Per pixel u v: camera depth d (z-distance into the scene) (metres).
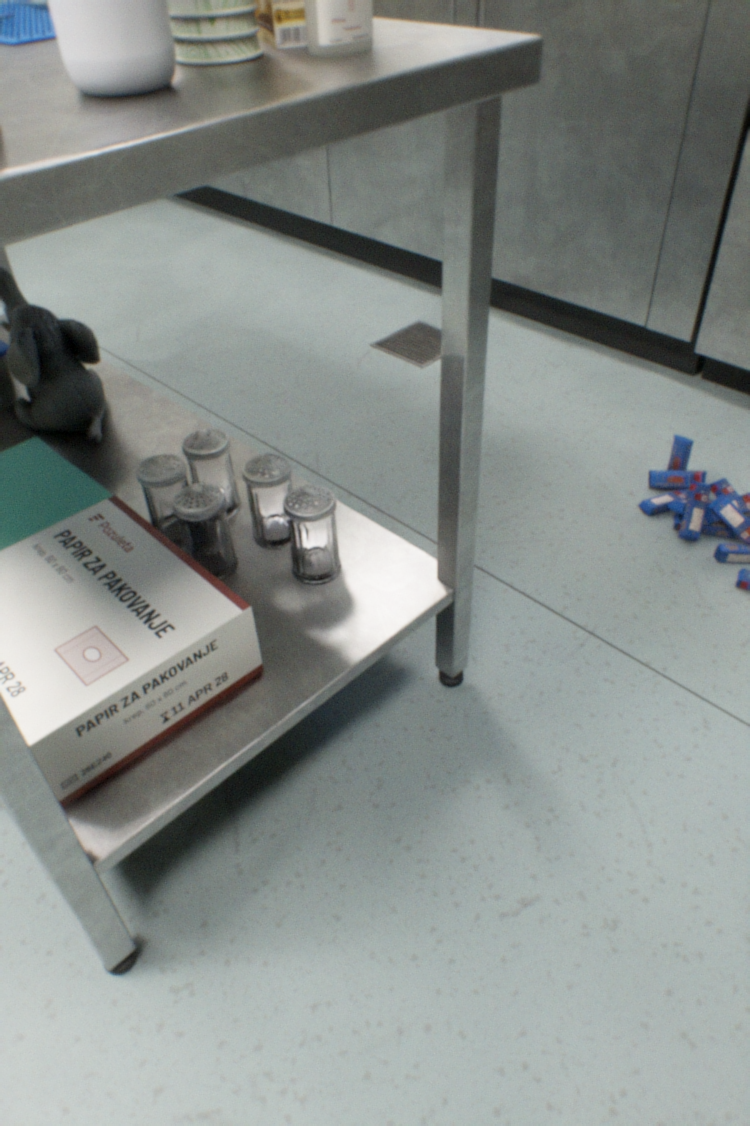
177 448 1.477
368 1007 0.957
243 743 0.978
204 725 1.000
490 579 1.509
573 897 1.048
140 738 0.957
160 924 1.042
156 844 1.128
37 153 0.498
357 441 1.881
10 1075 0.918
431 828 1.129
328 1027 0.943
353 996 0.967
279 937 1.024
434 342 2.236
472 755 1.218
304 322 2.374
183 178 0.549
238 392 2.077
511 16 1.851
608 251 1.966
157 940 1.027
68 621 0.977
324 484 1.758
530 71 0.745
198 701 1.000
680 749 1.211
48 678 0.910
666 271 1.885
